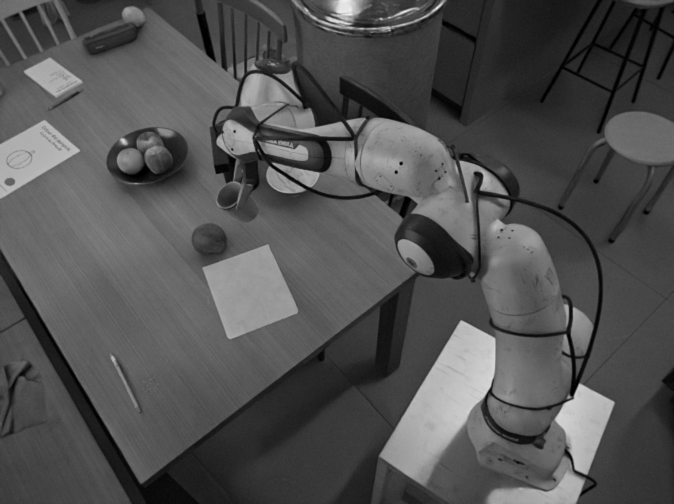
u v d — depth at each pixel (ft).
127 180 5.149
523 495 3.709
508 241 2.499
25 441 4.844
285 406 6.489
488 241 2.549
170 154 5.270
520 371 2.811
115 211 5.103
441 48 8.717
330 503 5.851
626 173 8.568
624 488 5.874
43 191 5.274
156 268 4.711
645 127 7.032
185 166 5.429
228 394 4.030
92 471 4.680
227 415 3.937
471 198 2.559
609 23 10.548
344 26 5.912
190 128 5.758
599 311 2.888
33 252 4.843
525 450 3.596
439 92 9.608
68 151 5.589
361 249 4.780
